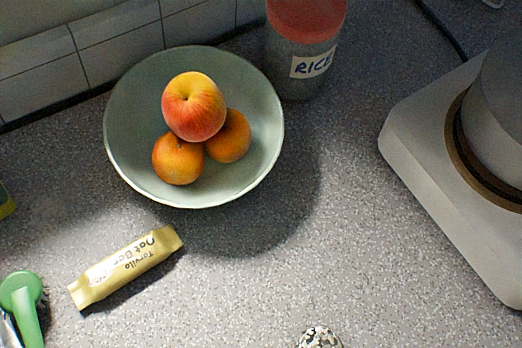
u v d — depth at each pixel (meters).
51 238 0.619
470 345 0.596
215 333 0.583
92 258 0.611
